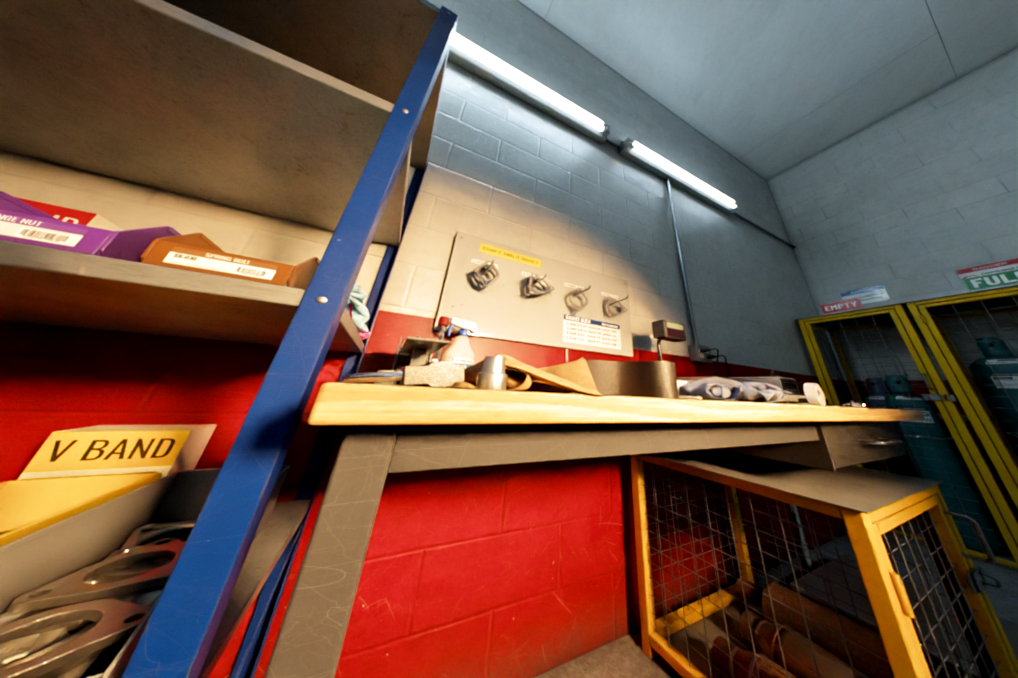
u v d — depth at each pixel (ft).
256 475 0.774
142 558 1.051
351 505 0.678
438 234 3.146
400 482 2.225
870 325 7.113
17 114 1.545
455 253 3.092
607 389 1.359
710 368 4.726
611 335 3.795
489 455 0.895
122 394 1.725
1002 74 6.433
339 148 1.665
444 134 3.698
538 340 3.217
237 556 0.715
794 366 6.259
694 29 6.313
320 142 1.630
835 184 8.635
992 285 4.778
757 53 6.692
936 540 2.294
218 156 1.771
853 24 6.103
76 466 1.377
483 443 0.899
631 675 2.258
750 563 3.393
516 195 3.945
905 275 6.926
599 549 2.792
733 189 8.386
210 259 0.929
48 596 0.832
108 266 0.786
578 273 3.906
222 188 2.071
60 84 1.370
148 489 1.294
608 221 4.783
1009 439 5.281
